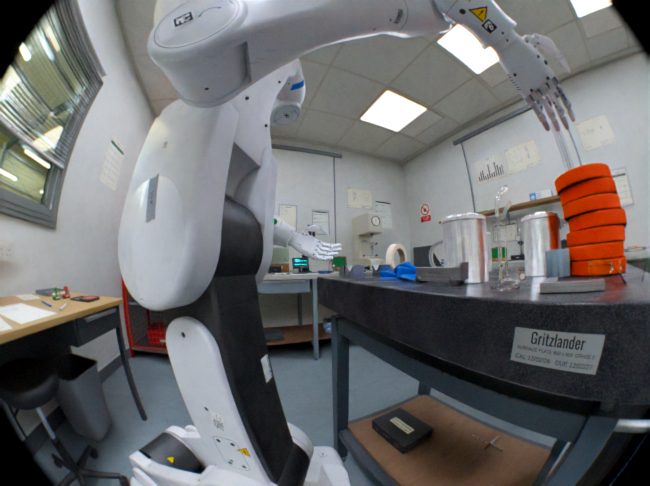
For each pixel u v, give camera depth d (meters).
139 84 1.052
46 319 0.188
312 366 1.742
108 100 0.726
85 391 0.337
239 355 0.217
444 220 0.399
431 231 2.850
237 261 0.241
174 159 0.171
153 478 0.144
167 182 0.169
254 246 0.281
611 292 0.079
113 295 1.159
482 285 0.306
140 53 0.750
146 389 0.901
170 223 0.164
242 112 0.239
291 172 2.639
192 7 0.069
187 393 0.183
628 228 0.478
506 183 1.740
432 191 2.813
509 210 1.649
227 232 0.217
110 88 0.685
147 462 0.172
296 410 1.077
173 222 0.163
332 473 0.353
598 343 0.067
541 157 1.297
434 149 2.712
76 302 0.436
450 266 0.380
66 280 0.581
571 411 0.077
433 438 0.519
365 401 1.173
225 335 0.202
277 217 0.742
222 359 0.192
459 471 0.318
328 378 1.521
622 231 0.116
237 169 0.299
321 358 1.922
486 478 0.241
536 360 0.129
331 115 2.165
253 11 0.088
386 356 0.441
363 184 3.042
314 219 2.695
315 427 0.916
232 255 0.228
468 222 0.354
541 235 0.303
